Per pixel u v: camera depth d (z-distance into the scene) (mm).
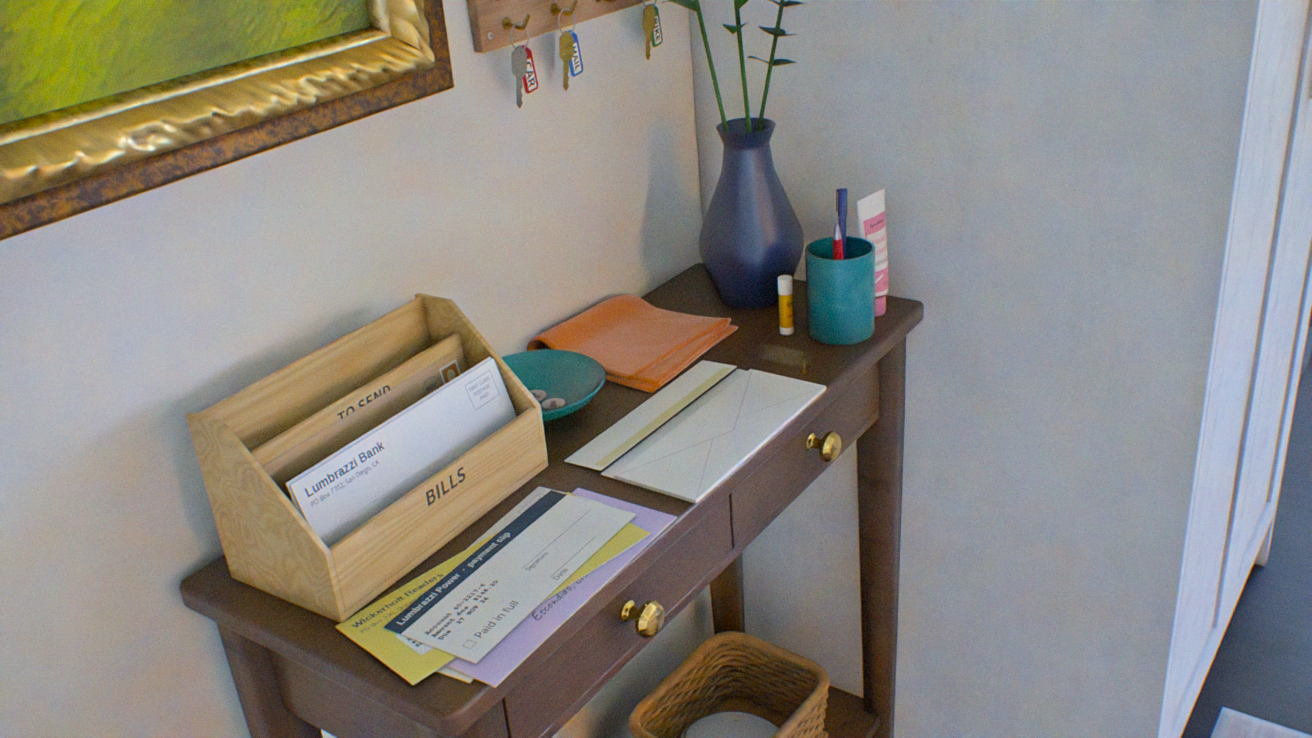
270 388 983
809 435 1270
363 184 1107
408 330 1107
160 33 889
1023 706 1608
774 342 1327
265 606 961
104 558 964
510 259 1295
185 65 912
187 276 975
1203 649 1737
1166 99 1193
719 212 1369
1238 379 1512
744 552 1798
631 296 1428
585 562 972
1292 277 1752
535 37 1259
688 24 1481
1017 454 1456
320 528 931
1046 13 1227
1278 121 1374
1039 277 1347
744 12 1429
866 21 1344
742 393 1216
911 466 1555
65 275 891
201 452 942
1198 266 1241
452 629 906
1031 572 1514
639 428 1169
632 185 1451
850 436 1368
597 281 1431
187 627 1043
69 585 943
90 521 947
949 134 1341
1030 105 1275
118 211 915
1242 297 1410
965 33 1284
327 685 978
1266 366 1655
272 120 961
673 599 1104
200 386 1006
